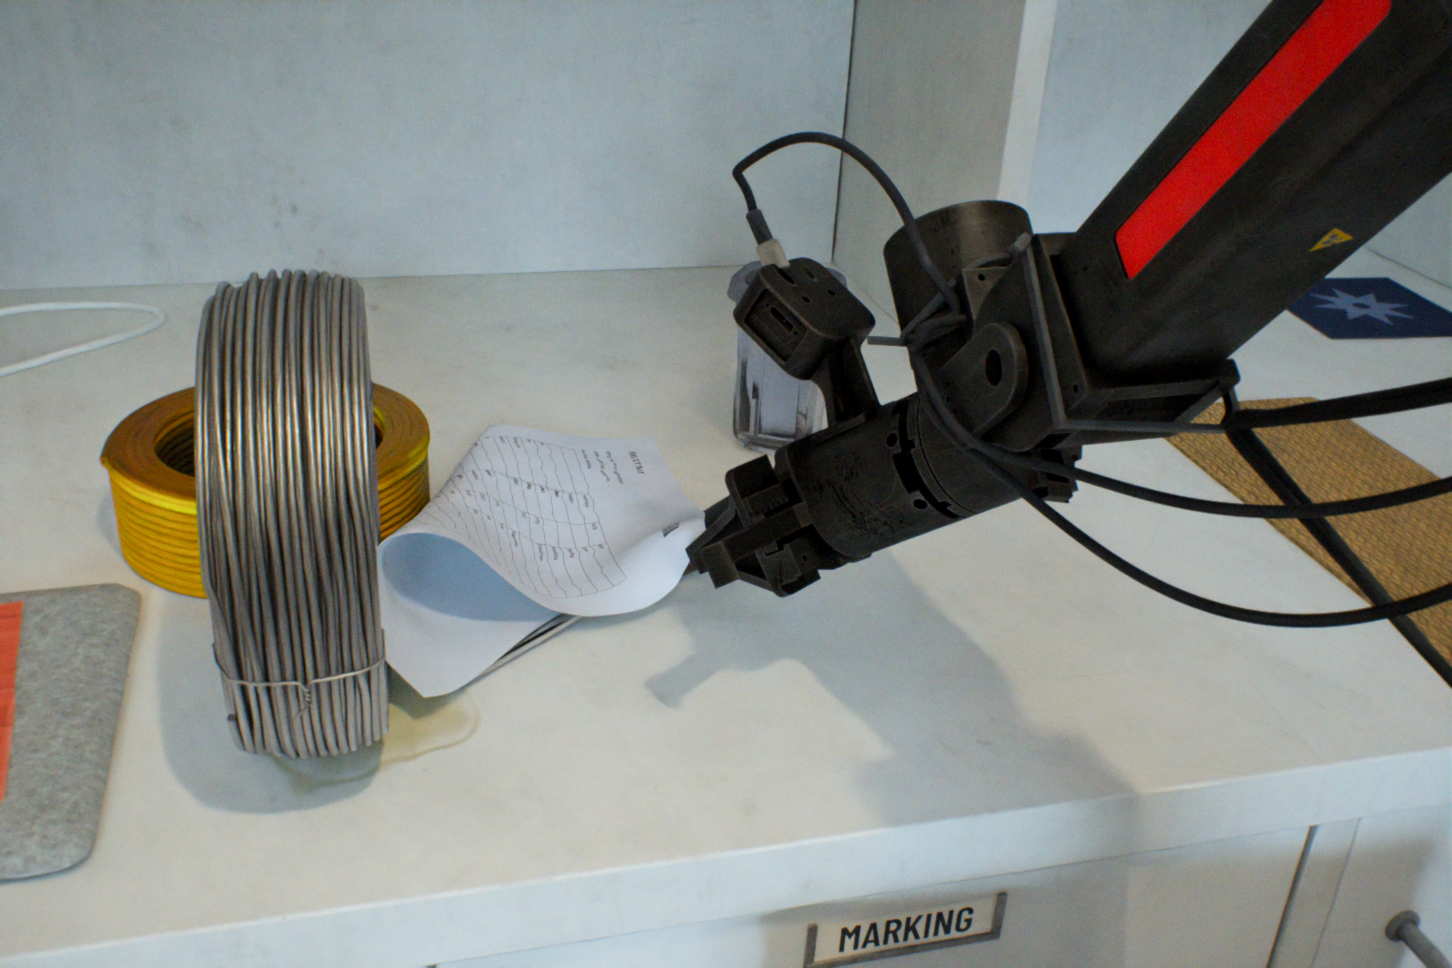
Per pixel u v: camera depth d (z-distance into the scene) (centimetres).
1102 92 121.4
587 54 108.4
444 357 97.9
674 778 58.4
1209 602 43.7
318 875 52.3
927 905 59.8
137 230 105.4
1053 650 68.7
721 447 87.3
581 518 77.4
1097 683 66.4
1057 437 48.4
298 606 47.9
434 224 111.2
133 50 99.9
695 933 56.9
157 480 67.7
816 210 119.2
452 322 104.0
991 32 90.0
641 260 117.1
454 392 92.6
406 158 108.3
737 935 57.6
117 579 69.8
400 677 63.7
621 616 69.3
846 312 60.1
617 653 66.4
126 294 105.5
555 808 56.3
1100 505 83.1
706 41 110.4
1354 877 66.7
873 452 57.2
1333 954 69.1
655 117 112.0
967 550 77.3
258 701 49.9
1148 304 41.4
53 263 104.9
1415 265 128.9
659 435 88.4
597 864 53.6
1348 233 38.2
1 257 103.7
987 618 71.1
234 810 55.2
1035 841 58.9
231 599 48.0
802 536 60.4
